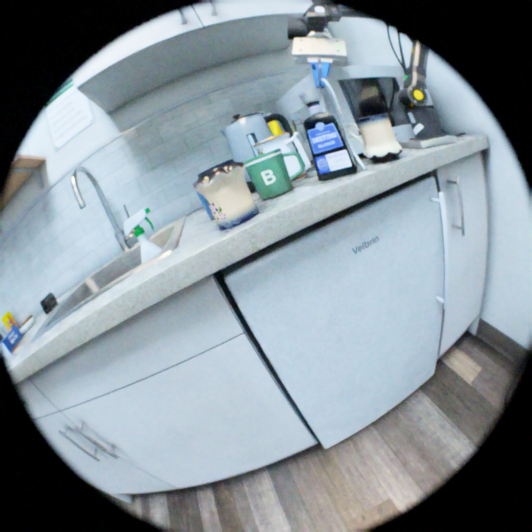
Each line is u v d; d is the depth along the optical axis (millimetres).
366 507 481
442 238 534
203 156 835
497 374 614
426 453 556
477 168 506
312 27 347
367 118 384
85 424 434
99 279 762
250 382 506
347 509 504
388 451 650
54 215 715
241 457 621
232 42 560
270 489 683
